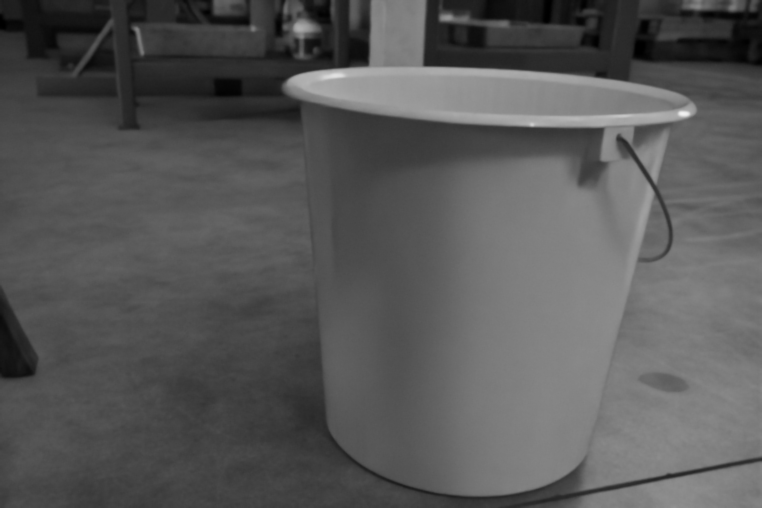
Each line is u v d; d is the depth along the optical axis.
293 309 0.780
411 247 0.429
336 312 0.492
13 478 0.498
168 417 0.574
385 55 1.623
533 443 0.483
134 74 1.701
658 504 0.496
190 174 1.336
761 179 1.467
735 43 4.665
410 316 0.447
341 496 0.491
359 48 2.259
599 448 0.556
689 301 0.842
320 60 1.893
